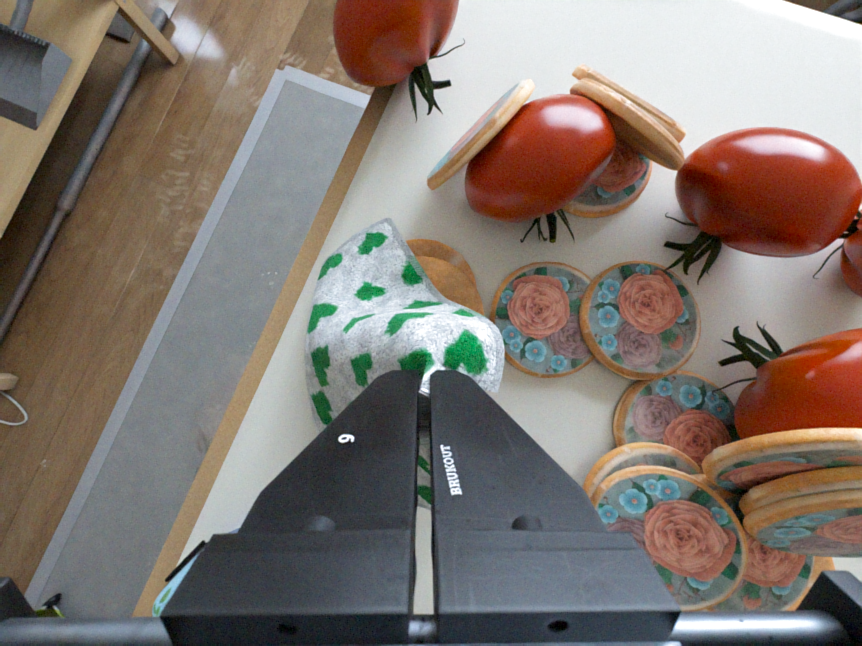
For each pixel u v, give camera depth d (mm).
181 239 1042
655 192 232
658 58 239
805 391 152
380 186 243
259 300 1008
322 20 1074
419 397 113
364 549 54
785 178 153
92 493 991
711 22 239
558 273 223
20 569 989
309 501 70
